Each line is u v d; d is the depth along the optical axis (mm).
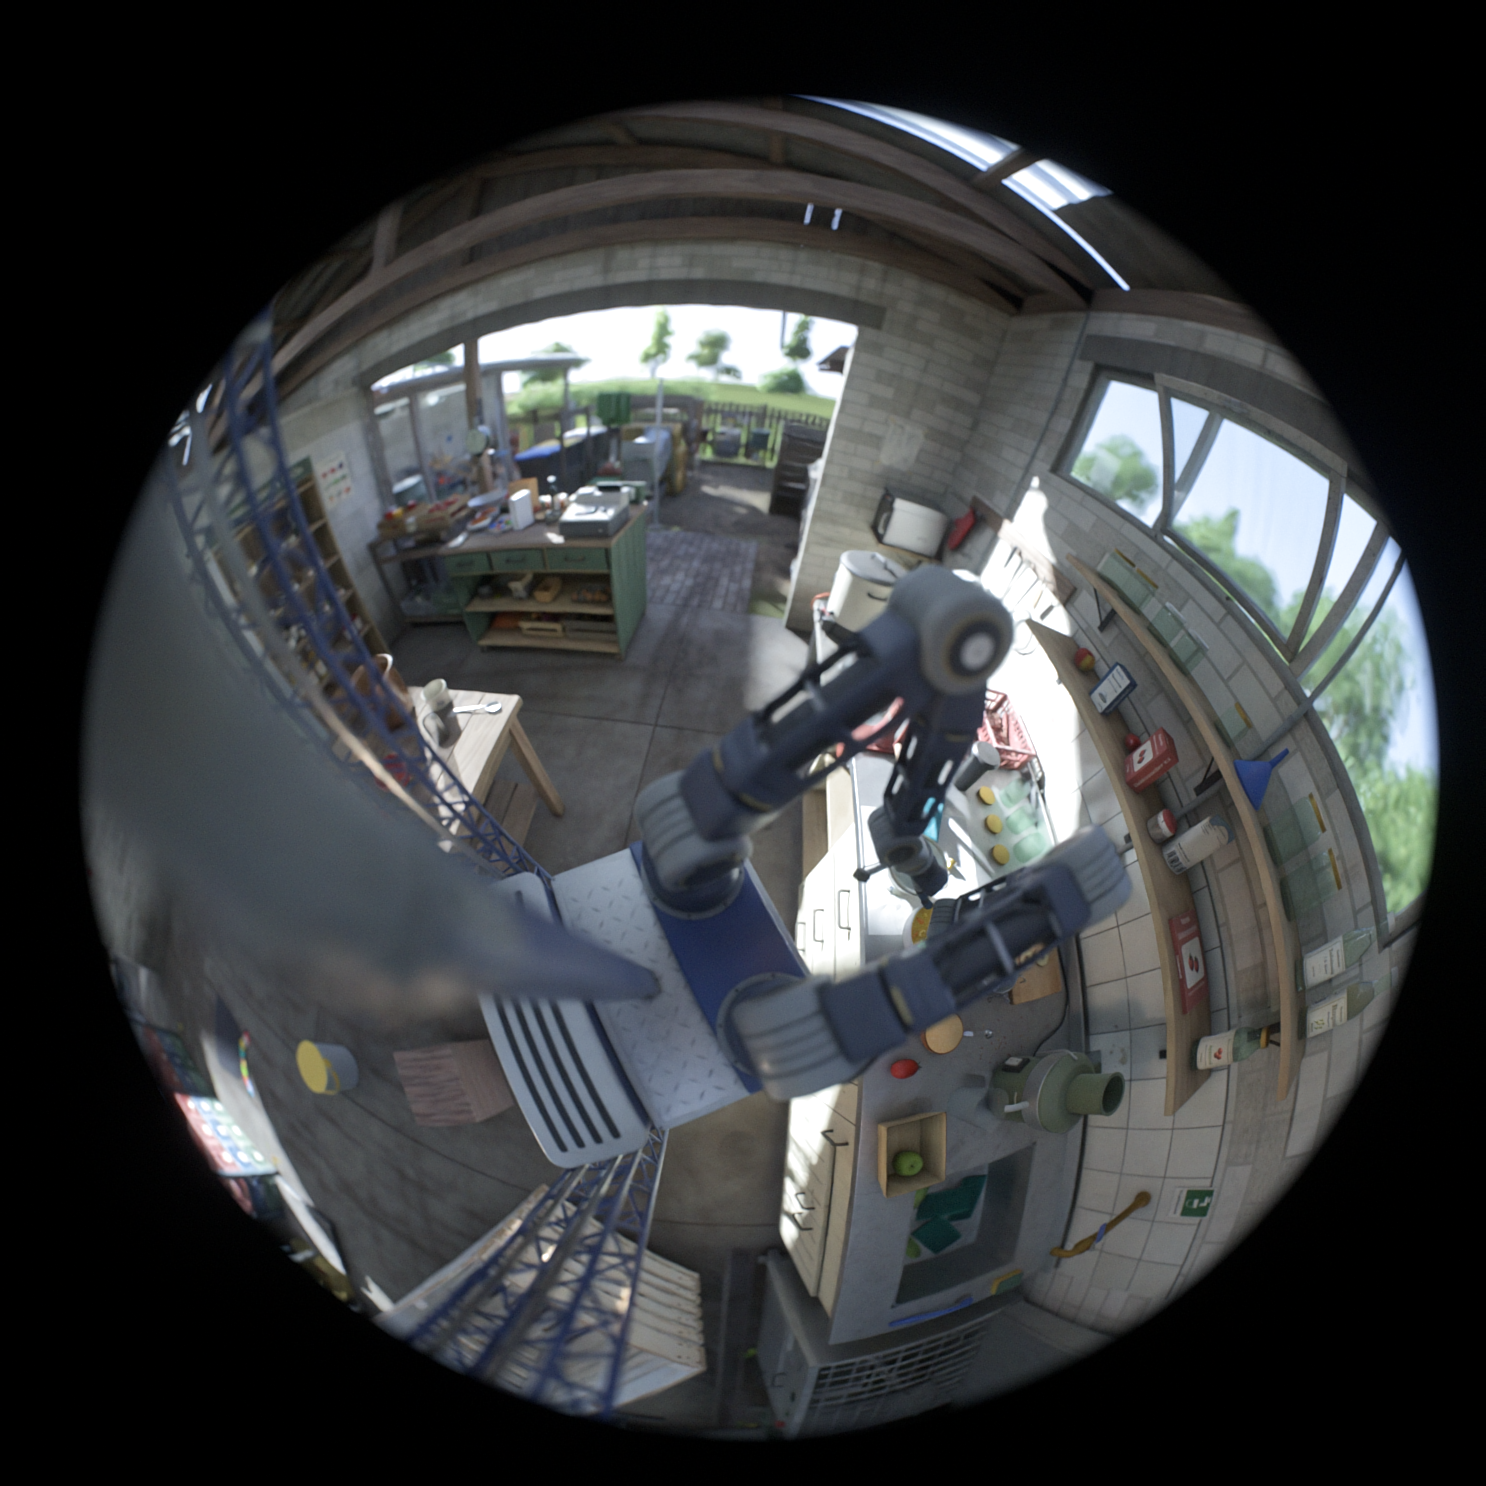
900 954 348
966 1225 473
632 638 2594
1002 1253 307
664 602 2891
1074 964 791
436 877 64
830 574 2478
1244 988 259
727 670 2529
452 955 61
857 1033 295
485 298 618
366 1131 587
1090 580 696
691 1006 503
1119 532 719
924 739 388
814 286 867
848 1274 320
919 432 1548
